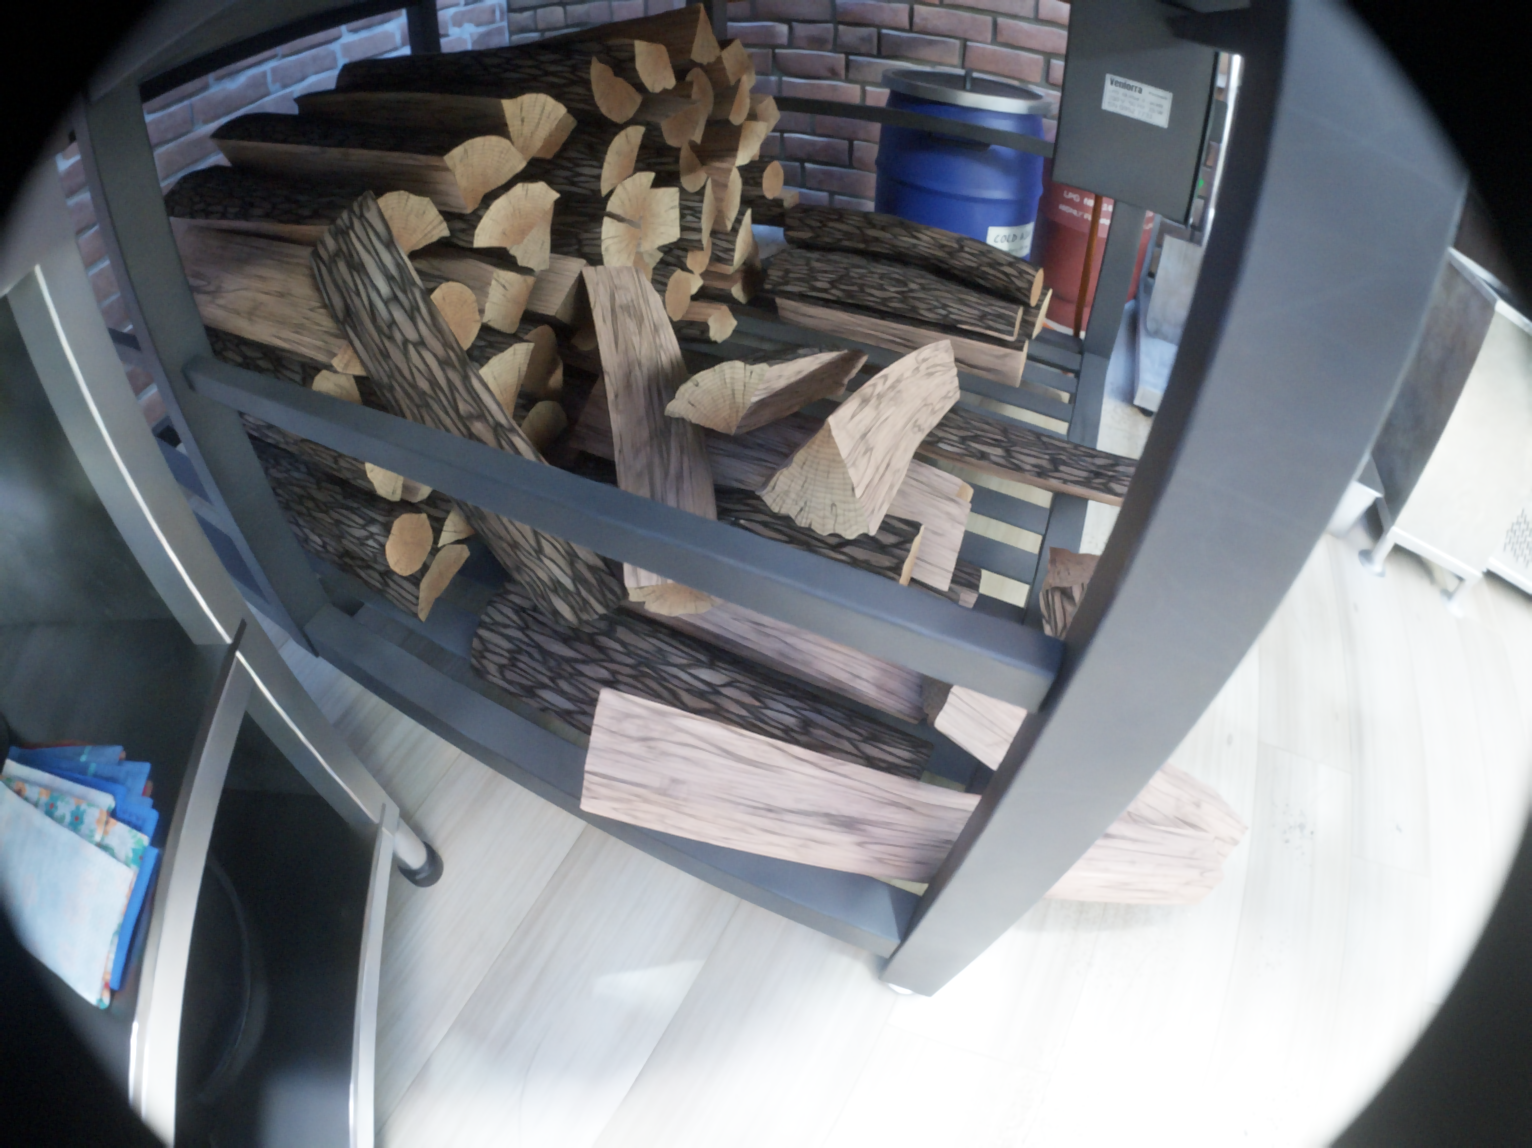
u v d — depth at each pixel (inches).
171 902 11.86
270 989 19.26
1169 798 25.34
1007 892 15.81
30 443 12.03
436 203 23.73
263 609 33.86
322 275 19.21
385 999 25.24
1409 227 4.15
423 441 16.30
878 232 43.96
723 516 27.76
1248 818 30.34
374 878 23.43
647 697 26.01
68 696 14.86
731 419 25.39
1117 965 26.14
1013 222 51.06
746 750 21.34
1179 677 9.31
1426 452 35.54
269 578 28.54
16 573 15.07
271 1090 16.39
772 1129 22.34
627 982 26.88
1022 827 13.63
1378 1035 19.81
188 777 13.81
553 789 26.42
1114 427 53.82
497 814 32.27
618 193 31.41
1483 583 41.01
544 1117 22.31
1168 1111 20.63
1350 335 5.26
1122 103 21.80
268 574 28.42
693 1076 24.00
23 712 14.18
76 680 15.31
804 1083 23.75
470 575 33.57
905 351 47.08
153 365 20.61
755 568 13.34
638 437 26.62
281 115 25.84
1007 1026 24.86
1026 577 33.20
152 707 14.97
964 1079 23.38
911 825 21.16
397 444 16.34
